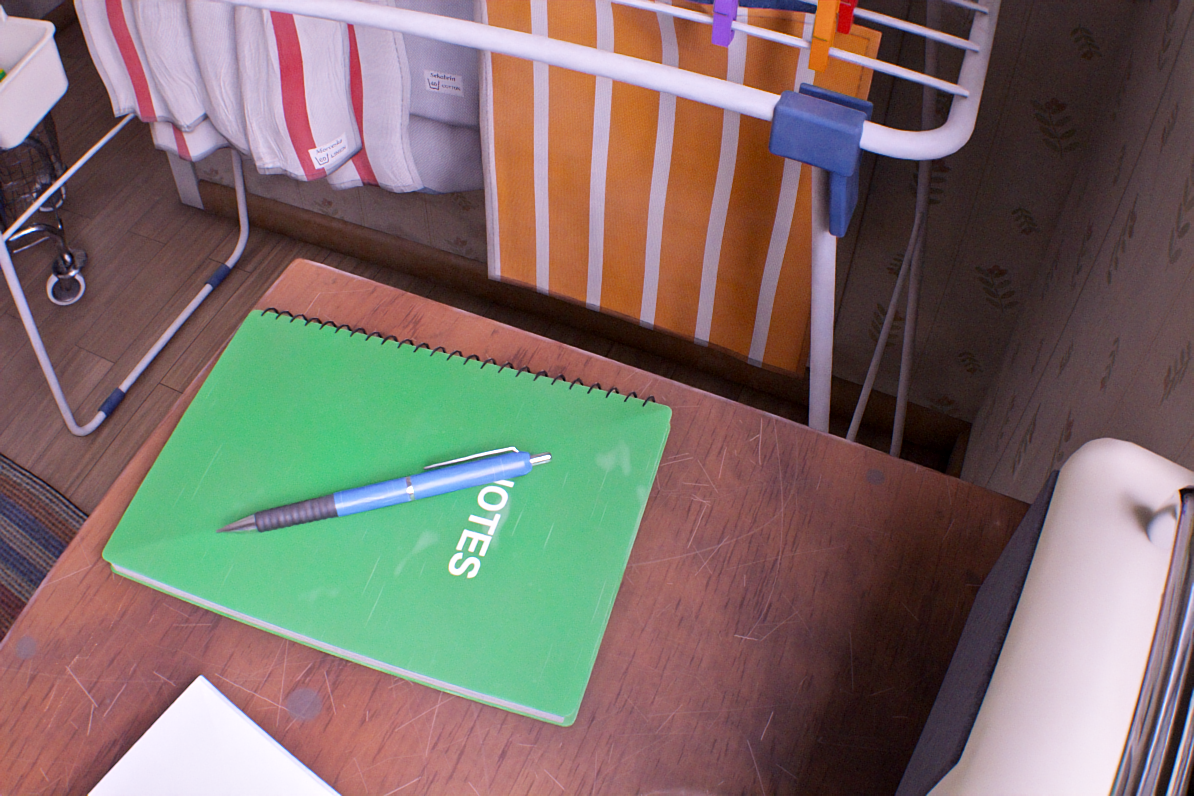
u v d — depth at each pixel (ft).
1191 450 1.442
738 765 1.184
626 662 1.270
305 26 2.548
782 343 2.776
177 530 1.325
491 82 2.508
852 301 4.587
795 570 1.356
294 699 1.222
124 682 1.218
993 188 3.822
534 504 1.369
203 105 2.972
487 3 2.326
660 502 1.421
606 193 2.638
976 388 4.642
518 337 1.605
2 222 4.903
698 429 1.500
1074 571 0.883
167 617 1.283
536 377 1.502
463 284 5.562
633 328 5.269
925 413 4.870
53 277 5.363
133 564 1.287
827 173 1.904
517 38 1.882
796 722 1.220
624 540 1.337
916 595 1.331
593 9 2.246
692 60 2.247
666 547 1.376
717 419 1.512
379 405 1.467
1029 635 0.858
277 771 1.118
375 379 1.497
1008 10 3.238
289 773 1.117
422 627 1.251
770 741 1.204
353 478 1.387
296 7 2.011
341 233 5.664
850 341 4.774
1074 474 0.975
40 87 2.663
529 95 2.488
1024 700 0.806
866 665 1.268
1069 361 2.760
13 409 5.046
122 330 5.417
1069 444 2.423
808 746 1.199
